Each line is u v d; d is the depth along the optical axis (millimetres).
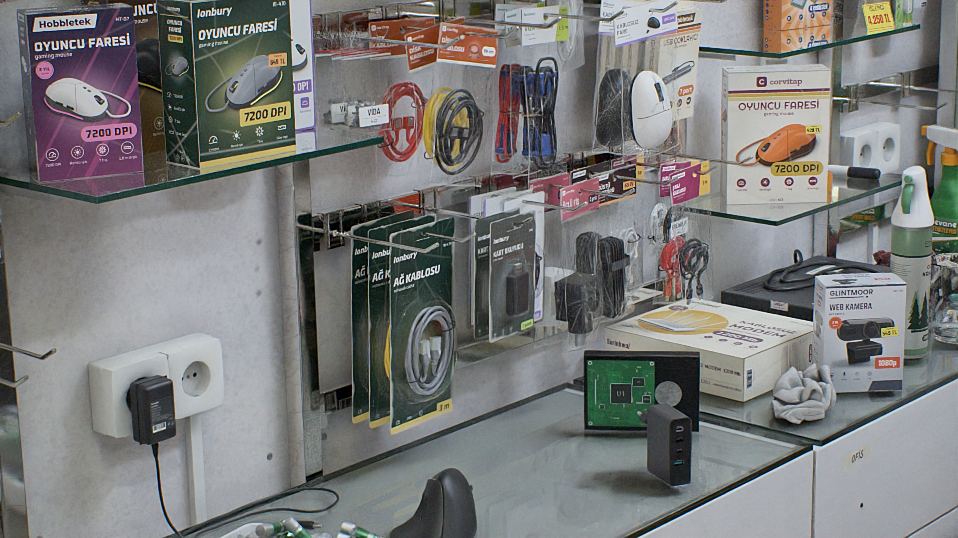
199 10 1830
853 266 2898
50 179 1815
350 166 2251
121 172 1843
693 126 2778
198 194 2079
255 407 2194
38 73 1788
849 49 3081
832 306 2476
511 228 2284
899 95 3229
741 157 2737
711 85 2797
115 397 1981
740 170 2742
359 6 2222
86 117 1816
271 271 2180
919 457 2543
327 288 2253
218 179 2097
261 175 2145
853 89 3064
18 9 1807
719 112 2824
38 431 1964
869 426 2423
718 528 2190
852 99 3067
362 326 2252
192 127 1859
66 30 1790
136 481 2075
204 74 1847
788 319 2635
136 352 2032
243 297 2153
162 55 1872
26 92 1813
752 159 2738
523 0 2410
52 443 1980
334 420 2298
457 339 2448
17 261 1911
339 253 2260
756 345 2516
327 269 2249
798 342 2557
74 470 2007
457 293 2434
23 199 1905
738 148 2733
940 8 3292
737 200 2753
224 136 1877
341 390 2267
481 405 2506
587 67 2566
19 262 1913
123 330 2029
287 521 1920
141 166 1850
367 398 2284
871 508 2461
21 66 1821
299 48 2042
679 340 2546
